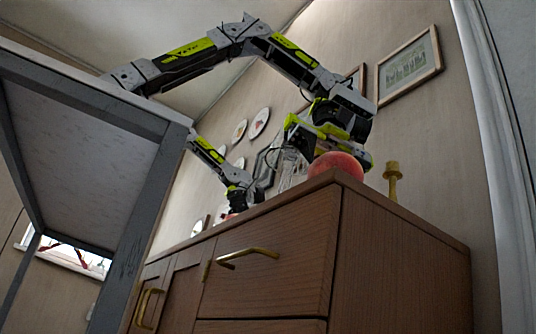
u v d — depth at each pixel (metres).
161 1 2.298
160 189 0.403
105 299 0.331
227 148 2.173
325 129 0.651
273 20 2.284
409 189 0.813
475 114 0.735
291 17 2.238
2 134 0.517
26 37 2.723
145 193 0.393
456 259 0.574
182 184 2.762
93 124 0.488
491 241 0.586
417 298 0.481
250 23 0.763
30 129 0.537
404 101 0.966
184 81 0.717
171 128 0.441
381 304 0.437
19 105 0.481
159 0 2.293
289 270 0.463
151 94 0.679
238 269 0.584
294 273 0.451
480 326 0.533
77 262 2.520
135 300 1.064
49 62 0.399
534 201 0.546
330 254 0.420
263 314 0.466
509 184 0.591
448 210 0.695
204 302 0.637
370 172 0.961
